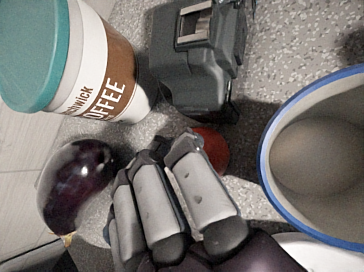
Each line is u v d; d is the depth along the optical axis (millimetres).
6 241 522
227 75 122
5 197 395
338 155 143
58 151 225
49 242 718
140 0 232
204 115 148
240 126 183
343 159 141
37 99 132
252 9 152
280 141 162
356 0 135
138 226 66
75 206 239
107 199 293
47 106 150
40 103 137
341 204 122
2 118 274
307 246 141
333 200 133
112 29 165
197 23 107
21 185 399
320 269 139
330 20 143
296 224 85
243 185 186
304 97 82
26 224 523
